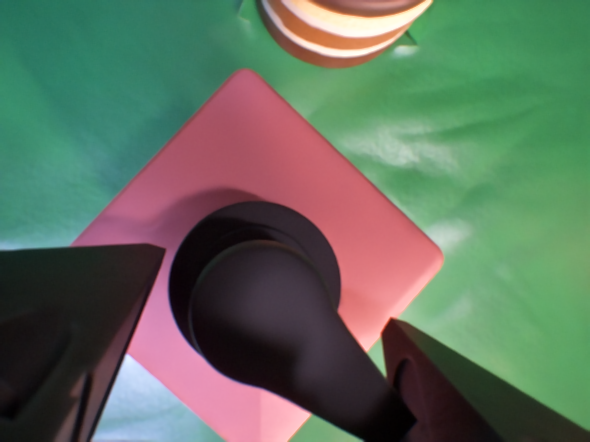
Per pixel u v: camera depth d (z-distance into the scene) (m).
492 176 0.261
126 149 0.242
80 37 0.239
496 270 0.262
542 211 0.264
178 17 0.241
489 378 0.082
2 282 0.055
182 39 0.242
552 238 0.265
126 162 0.242
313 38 0.215
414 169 0.257
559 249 0.265
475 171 0.260
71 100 0.239
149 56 0.241
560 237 0.265
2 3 0.236
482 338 0.261
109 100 0.241
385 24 0.195
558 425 0.071
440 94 0.257
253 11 0.245
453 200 0.259
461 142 0.259
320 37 0.211
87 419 0.051
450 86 0.258
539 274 0.264
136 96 0.242
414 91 0.256
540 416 0.072
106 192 0.241
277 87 0.249
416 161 0.257
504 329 0.263
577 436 0.069
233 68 0.247
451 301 0.260
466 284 0.260
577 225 0.266
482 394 0.073
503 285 0.262
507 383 0.083
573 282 0.266
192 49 0.243
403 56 0.255
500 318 0.262
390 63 0.255
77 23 0.238
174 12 0.240
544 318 0.265
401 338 0.093
